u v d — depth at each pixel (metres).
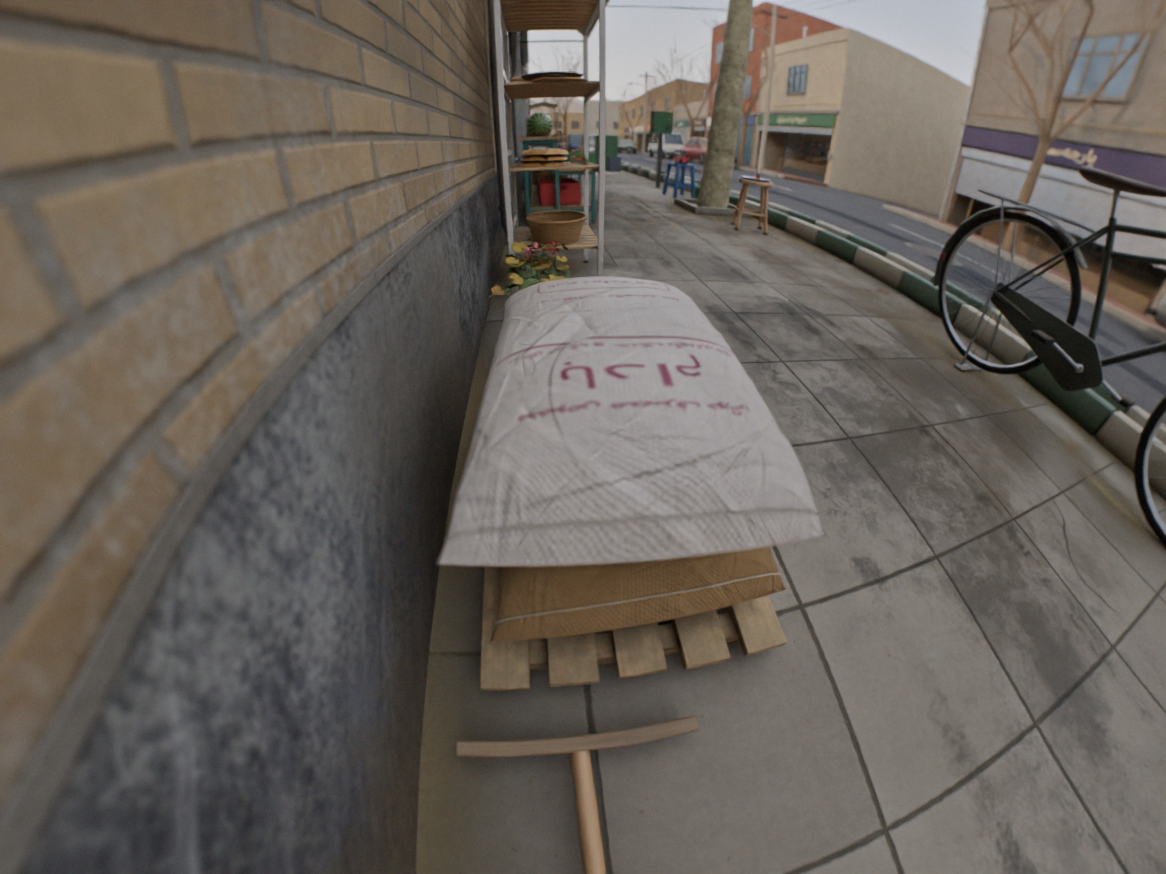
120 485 0.114
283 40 0.197
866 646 0.476
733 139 3.223
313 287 0.314
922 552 0.598
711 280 1.852
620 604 0.446
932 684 0.389
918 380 1.123
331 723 0.241
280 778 0.158
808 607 0.555
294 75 0.227
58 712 0.053
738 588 0.463
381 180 0.459
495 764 0.391
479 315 1.318
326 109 0.293
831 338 1.365
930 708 0.360
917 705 0.371
